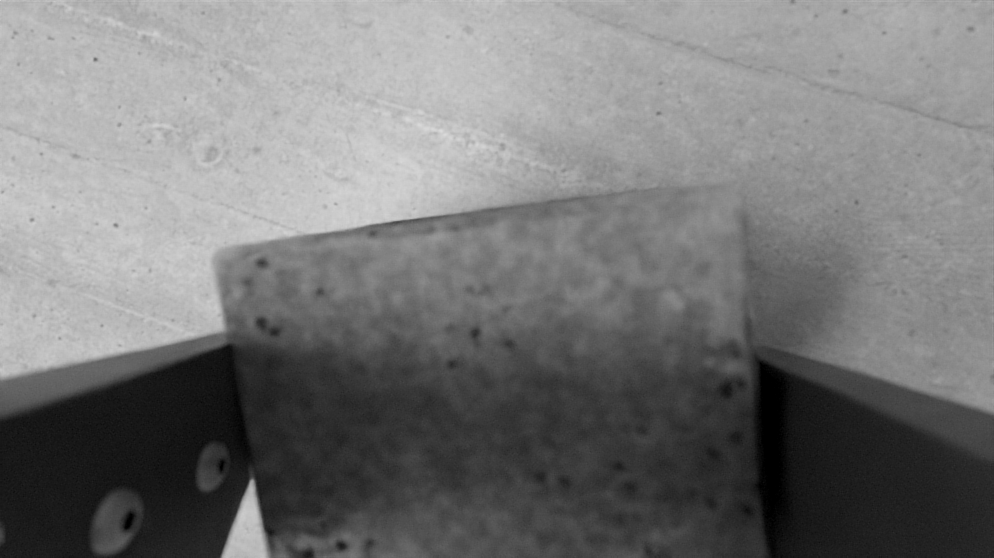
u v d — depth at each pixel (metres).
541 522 0.078
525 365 0.076
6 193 0.163
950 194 0.130
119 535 0.058
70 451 0.053
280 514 0.084
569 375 0.075
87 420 0.055
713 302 0.071
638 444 0.075
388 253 0.076
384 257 0.076
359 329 0.078
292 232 0.153
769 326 0.139
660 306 0.072
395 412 0.079
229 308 0.080
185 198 0.156
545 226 0.073
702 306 0.072
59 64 0.156
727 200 0.070
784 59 0.131
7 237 0.165
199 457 0.074
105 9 0.152
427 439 0.079
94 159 0.158
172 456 0.068
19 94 0.158
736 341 0.072
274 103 0.149
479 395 0.077
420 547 0.081
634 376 0.074
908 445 0.051
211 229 0.156
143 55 0.152
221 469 0.077
